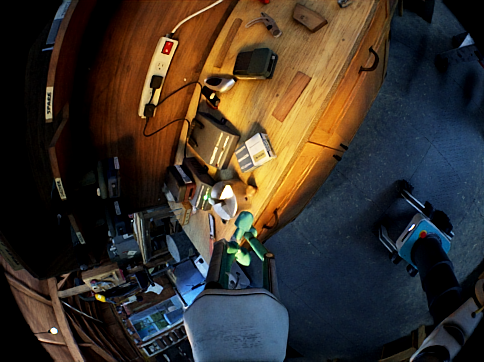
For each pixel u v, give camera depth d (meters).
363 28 0.175
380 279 0.902
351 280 1.070
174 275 3.910
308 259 1.317
